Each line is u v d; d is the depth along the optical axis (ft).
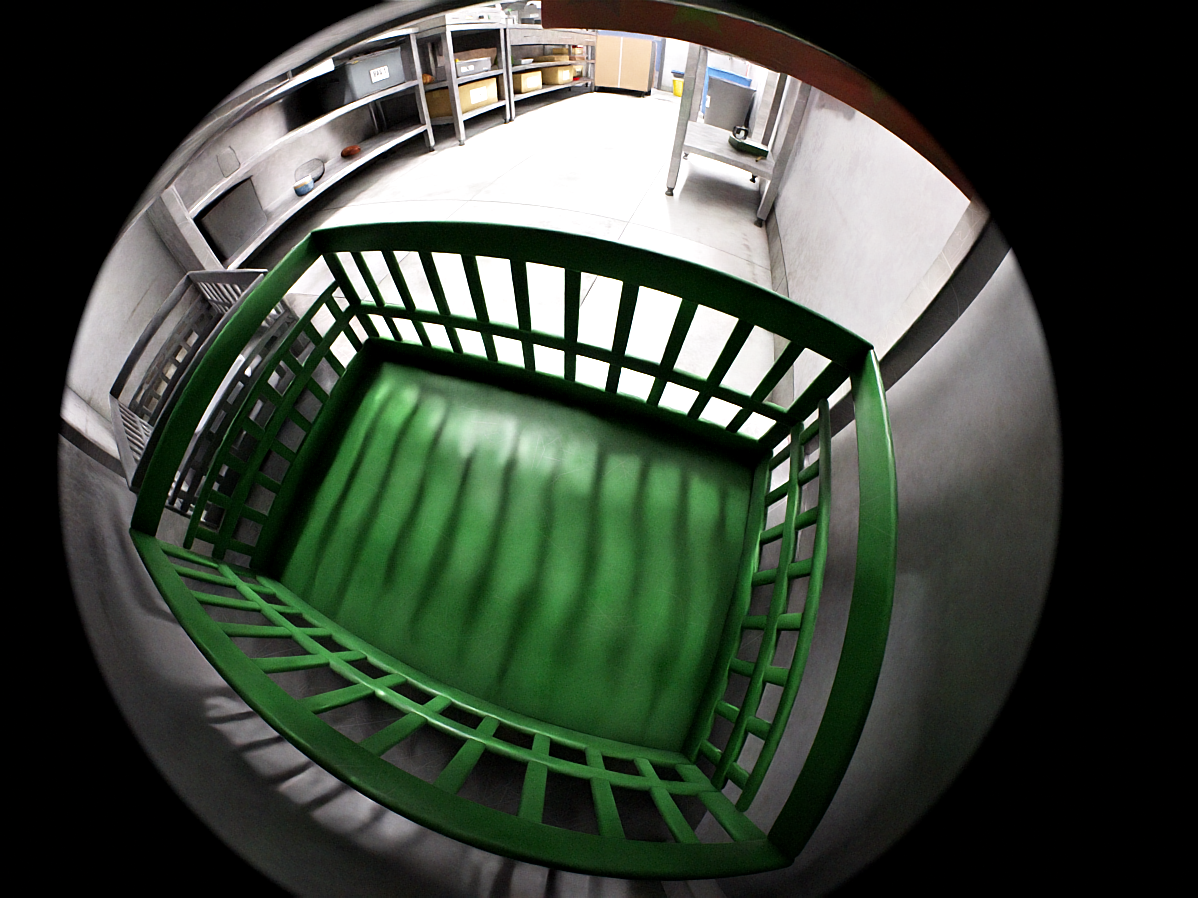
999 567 0.312
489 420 1.369
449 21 1.827
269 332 1.173
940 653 0.418
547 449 1.323
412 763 0.931
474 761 0.565
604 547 1.191
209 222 1.863
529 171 3.758
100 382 1.454
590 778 0.637
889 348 0.734
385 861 0.472
